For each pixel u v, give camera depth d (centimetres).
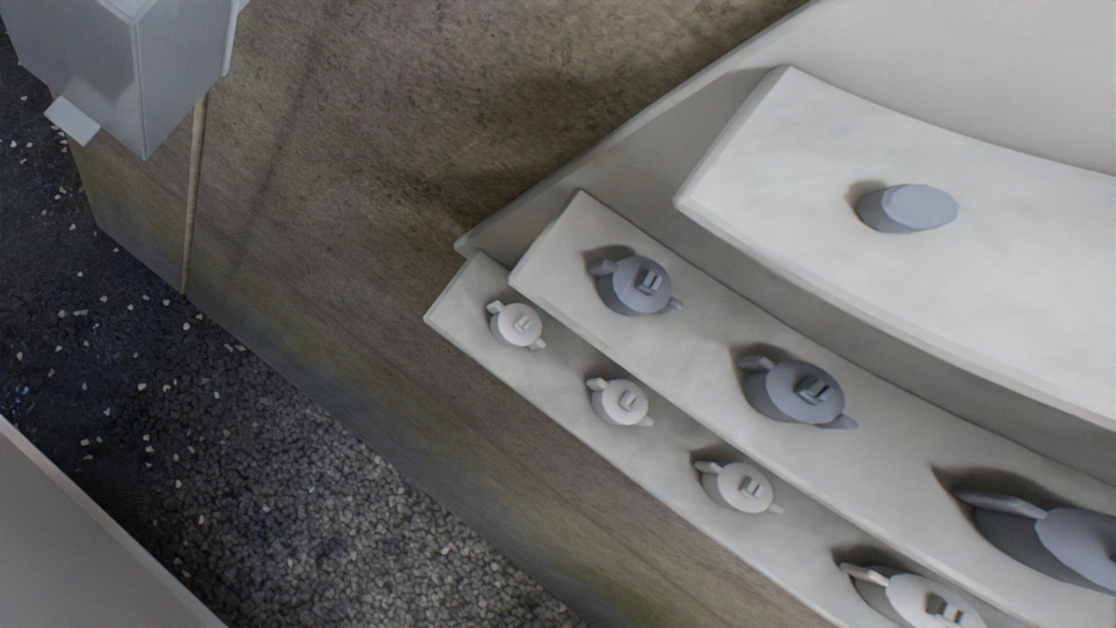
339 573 141.4
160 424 148.9
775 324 35.5
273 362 144.7
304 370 129.9
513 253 47.2
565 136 37.2
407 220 56.4
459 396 82.1
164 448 147.7
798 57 25.1
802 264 23.6
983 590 33.0
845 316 33.1
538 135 38.5
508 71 36.3
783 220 23.9
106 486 146.1
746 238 23.9
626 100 32.7
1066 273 23.4
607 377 47.2
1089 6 21.5
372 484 145.4
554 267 36.4
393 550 142.3
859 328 33.3
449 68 39.0
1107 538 31.9
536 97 36.4
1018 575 33.1
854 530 44.9
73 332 154.0
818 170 24.3
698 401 34.7
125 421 149.2
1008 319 23.1
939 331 23.0
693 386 34.8
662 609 95.3
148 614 53.7
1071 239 23.7
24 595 36.6
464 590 140.3
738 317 35.6
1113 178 24.1
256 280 102.3
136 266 157.4
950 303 23.2
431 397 89.9
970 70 23.3
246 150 66.9
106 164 108.0
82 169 122.4
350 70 45.4
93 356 152.6
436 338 72.5
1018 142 24.4
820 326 34.5
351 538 142.9
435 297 64.6
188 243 114.6
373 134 49.6
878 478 33.8
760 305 35.8
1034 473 34.0
